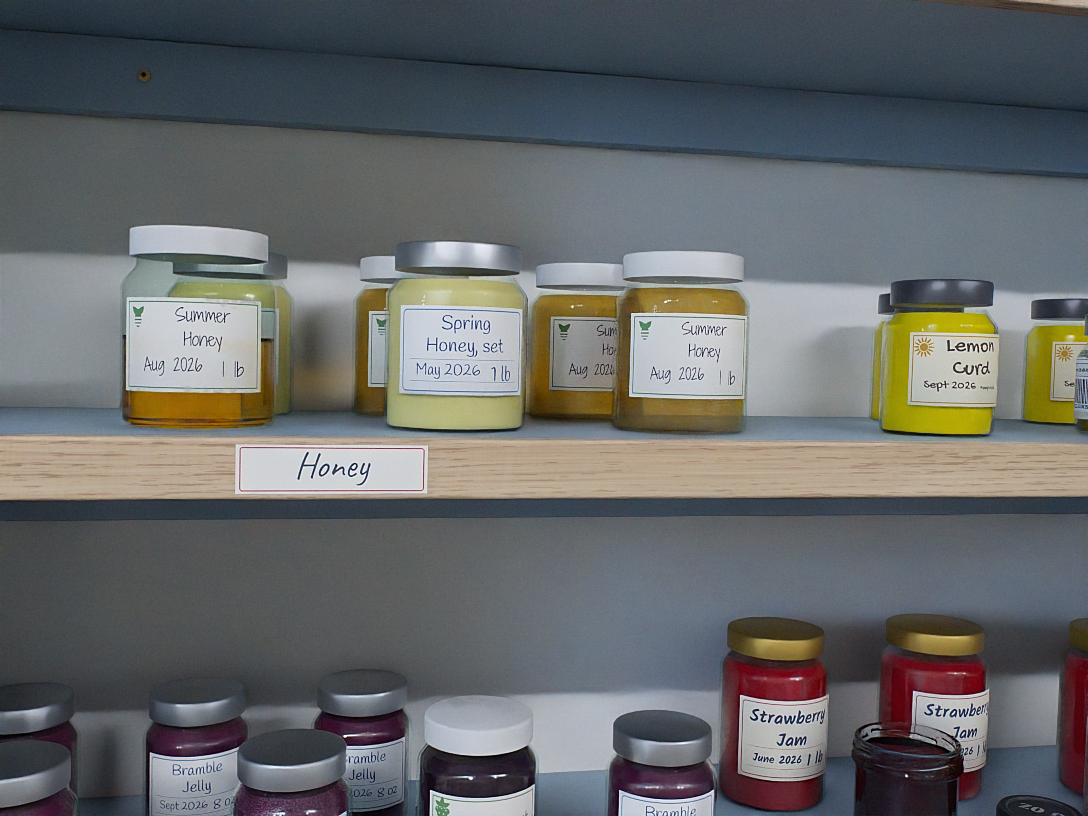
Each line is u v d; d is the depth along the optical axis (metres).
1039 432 0.655
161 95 0.664
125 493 0.473
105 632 0.695
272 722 0.719
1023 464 0.559
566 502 0.729
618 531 0.759
